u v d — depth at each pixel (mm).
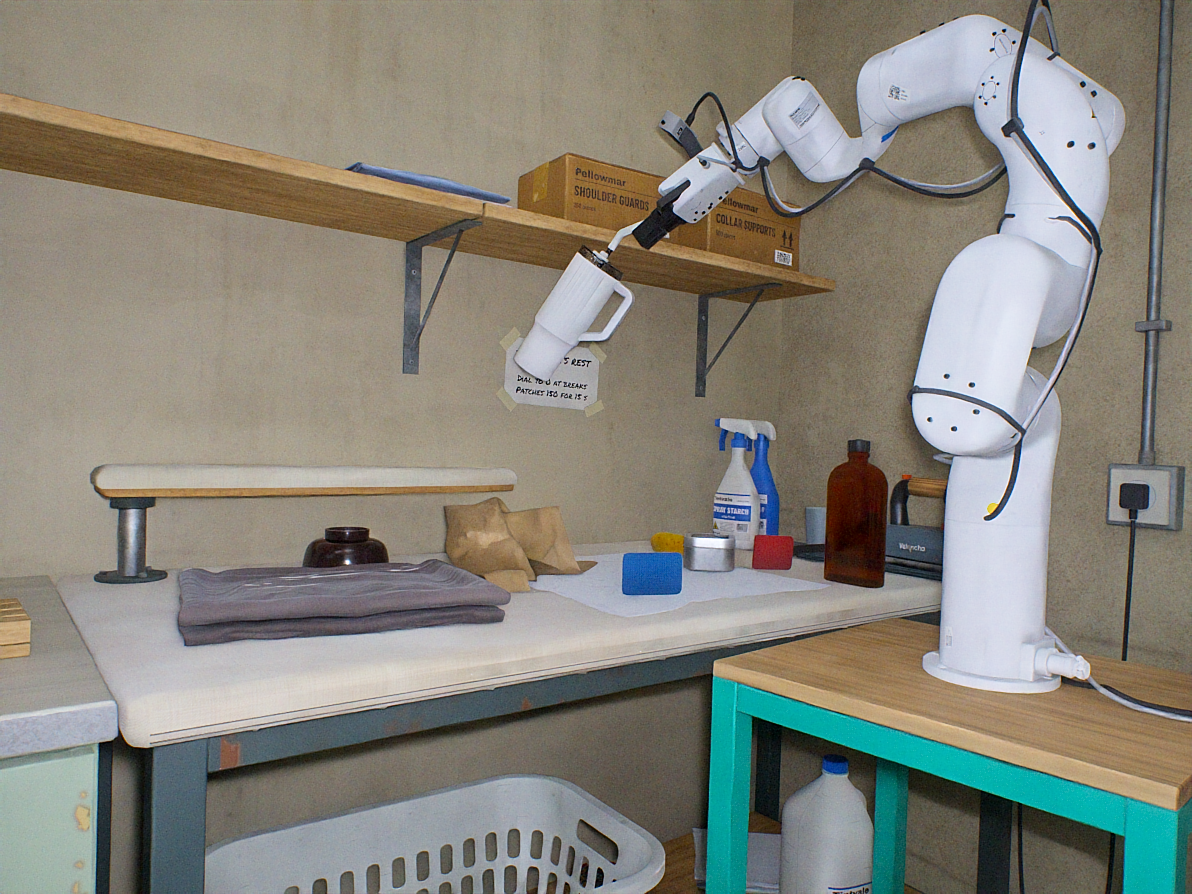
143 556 1091
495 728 1533
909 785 1681
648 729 1758
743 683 837
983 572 803
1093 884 1406
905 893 1568
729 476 1723
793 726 795
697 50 1774
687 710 1824
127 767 1175
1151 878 579
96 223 1130
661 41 1714
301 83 1285
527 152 1532
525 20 1519
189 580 877
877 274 1758
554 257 1475
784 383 1954
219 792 1250
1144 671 878
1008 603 795
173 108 1181
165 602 951
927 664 843
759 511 1708
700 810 1858
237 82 1230
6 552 1083
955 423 753
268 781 1292
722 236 1539
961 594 819
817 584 1221
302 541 1311
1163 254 1338
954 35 872
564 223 1298
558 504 1600
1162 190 1322
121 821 1173
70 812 614
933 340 773
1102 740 660
